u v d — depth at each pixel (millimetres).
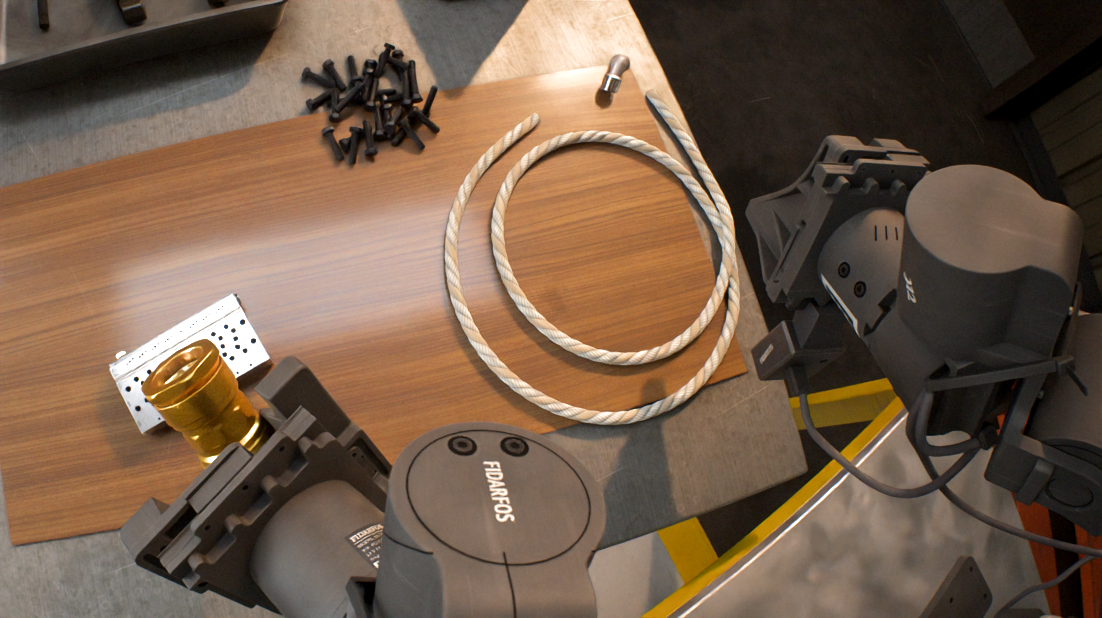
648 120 506
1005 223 157
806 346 315
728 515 1259
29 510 424
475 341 447
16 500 426
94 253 476
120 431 440
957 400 197
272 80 519
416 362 452
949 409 201
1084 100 1242
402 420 441
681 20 1614
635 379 447
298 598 212
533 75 520
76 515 424
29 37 533
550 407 434
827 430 1303
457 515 147
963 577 410
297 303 464
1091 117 1231
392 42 529
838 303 273
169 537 227
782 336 326
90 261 474
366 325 460
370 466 294
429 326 459
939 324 183
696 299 463
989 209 163
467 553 137
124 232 480
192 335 435
